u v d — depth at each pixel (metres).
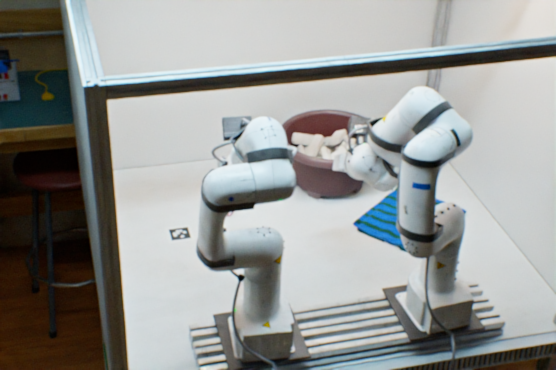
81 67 1.480
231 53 2.469
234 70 1.503
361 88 2.645
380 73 1.562
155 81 1.454
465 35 2.475
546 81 2.104
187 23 2.387
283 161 1.643
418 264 2.251
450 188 2.550
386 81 2.655
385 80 2.652
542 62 2.112
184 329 2.022
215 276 2.182
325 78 1.537
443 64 1.587
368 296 2.139
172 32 2.389
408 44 2.606
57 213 3.596
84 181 2.122
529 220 2.253
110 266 1.633
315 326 1.987
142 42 2.382
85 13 1.668
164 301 2.099
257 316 1.868
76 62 1.596
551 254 2.173
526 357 2.043
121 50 2.379
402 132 1.846
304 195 2.494
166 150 2.582
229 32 2.433
